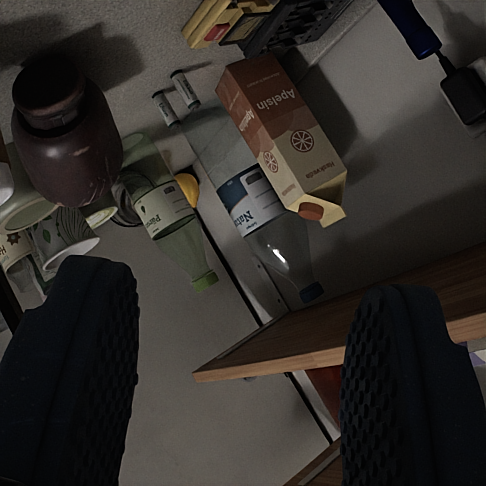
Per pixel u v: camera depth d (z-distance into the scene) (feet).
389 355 0.250
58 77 1.124
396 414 0.225
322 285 2.812
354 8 1.782
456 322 1.233
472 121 1.454
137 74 1.603
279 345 2.321
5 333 2.716
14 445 0.178
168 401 3.049
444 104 1.737
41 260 1.829
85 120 1.198
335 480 2.714
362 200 2.299
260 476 3.153
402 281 2.096
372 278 2.469
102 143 1.284
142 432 2.913
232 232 3.314
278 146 1.944
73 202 1.391
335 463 2.939
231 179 2.239
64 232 1.782
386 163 2.092
